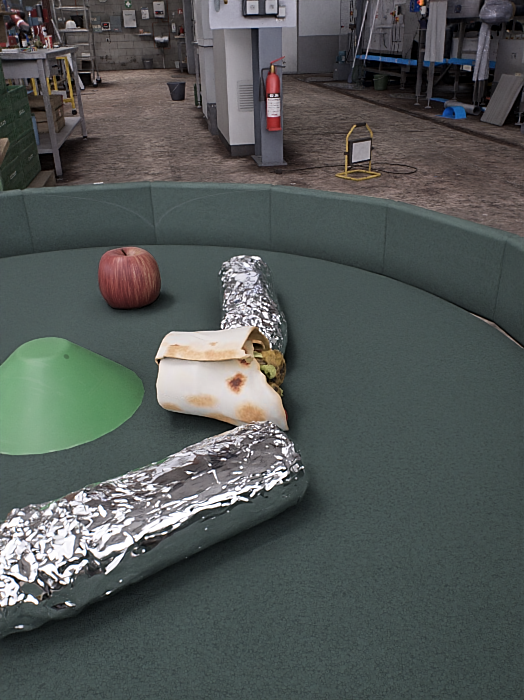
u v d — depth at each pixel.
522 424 0.471
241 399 0.455
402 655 0.301
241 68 5.282
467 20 8.433
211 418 0.490
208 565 0.355
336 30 15.245
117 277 0.657
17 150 3.882
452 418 0.481
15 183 3.743
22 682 0.294
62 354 0.488
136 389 0.523
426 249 0.710
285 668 0.297
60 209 0.872
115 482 0.348
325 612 0.324
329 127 7.070
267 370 0.455
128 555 0.323
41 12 8.226
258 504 0.362
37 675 0.297
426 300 0.688
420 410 0.492
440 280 0.704
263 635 0.313
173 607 0.330
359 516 0.387
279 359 0.471
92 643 0.312
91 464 0.441
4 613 0.298
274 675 0.294
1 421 0.465
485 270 0.645
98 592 0.318
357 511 0.391
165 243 0.912
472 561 0.353
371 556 0.358
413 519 0.384
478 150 5.546
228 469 0.359
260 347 0.501
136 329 0.641
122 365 0.572
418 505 0.395
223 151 5.847
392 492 0.407
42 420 0.463
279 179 4.692
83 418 0.472
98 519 0.323
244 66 5.278
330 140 6.253
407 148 5.730
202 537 0.348
